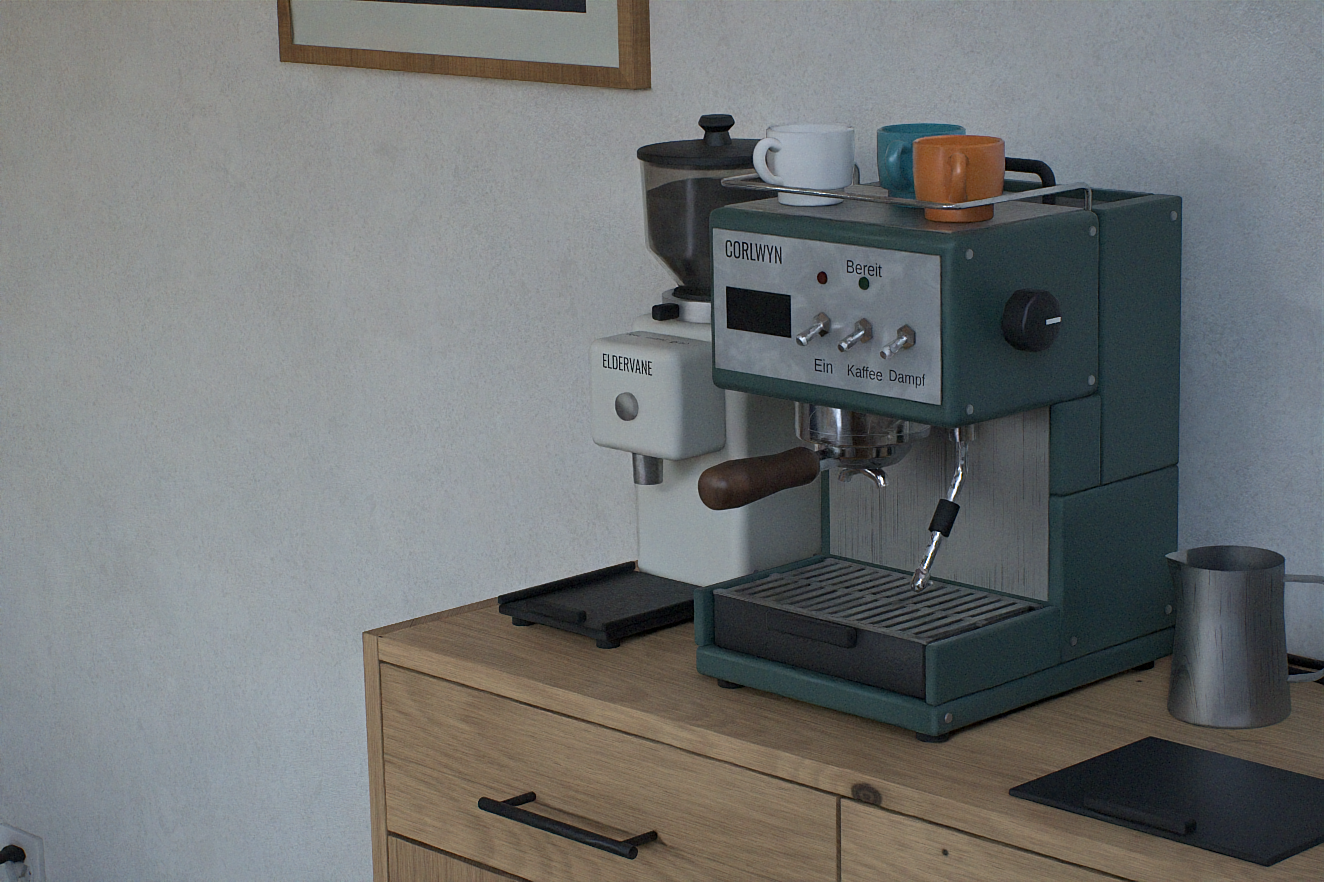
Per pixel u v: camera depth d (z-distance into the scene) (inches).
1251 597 81.94
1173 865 72.63
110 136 128.72
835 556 90.30
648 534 97.47
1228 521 90.43
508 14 108.62
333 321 119.81
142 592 132.65
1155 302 85.43
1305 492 88.29
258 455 124.86
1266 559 84.02
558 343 110.51
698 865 84.72
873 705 82.74
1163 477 86.82
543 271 110.46
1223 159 88.44
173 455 129.24
